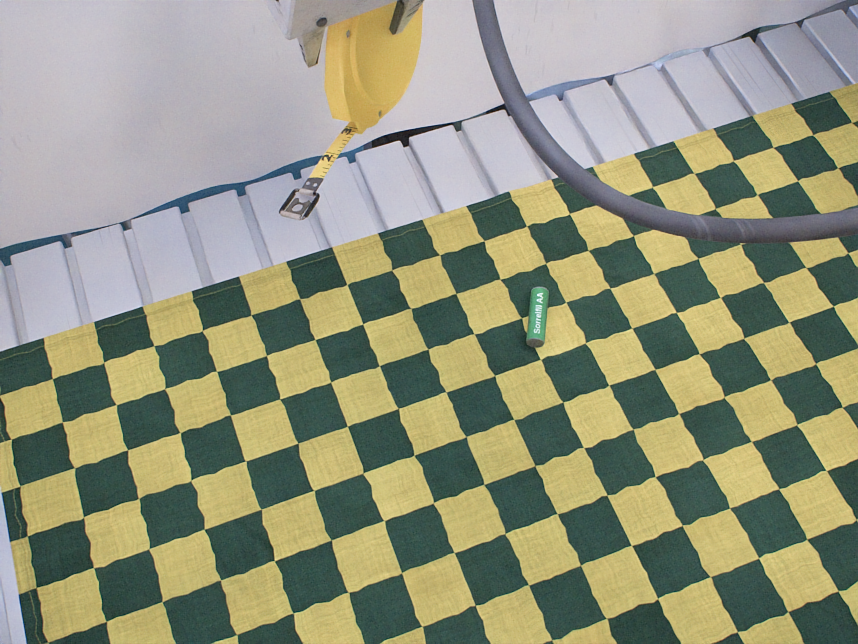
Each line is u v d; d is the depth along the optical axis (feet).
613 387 2.683
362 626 2.382
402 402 2.671
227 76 2.687
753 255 2.895
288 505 2.532
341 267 2.884
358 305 2.821
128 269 2.889
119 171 2.812
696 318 2.792
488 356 2.738
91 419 2.653
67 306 2.829
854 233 0.804
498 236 2.933
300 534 2.494
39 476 2.574
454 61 2.939
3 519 2.522
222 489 2.554
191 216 3.029
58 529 2.505
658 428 2.629
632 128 3.136
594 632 2.372
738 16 3.237
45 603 2.414
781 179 3.030
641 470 2.567
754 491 2.542
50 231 2.930
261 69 2.721
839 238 2.922
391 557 2.463
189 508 2.529
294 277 2.868
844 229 0.802
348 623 2.386
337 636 2.371
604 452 2.597
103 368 2.727
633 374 2.708
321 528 2.501
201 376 2.713
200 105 2.754
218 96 2.737
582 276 2.863
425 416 2.650
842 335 2.763
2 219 2.839
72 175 2.763
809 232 0.813
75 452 2.607
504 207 2.980
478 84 3.055
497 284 2.852
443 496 2.541
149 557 2.468
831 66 3.301
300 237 2.940
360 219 2.971
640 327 2.779
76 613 2.402
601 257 2.895
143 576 2.445
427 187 3.077
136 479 2.569
